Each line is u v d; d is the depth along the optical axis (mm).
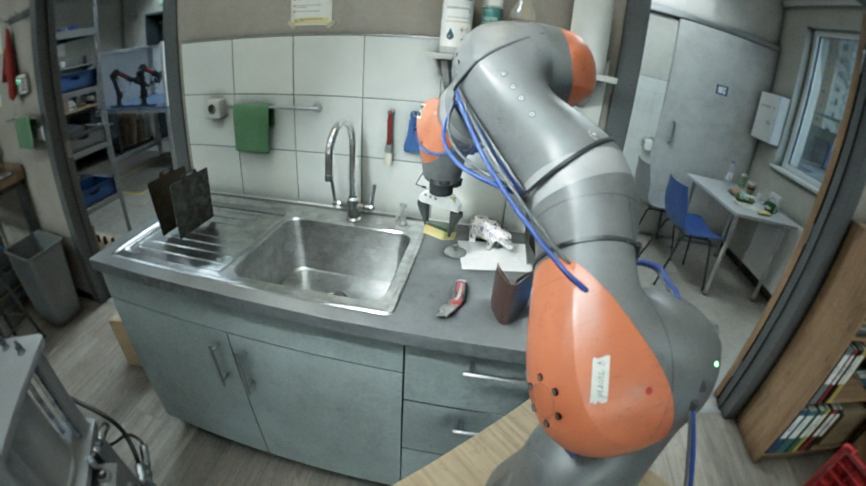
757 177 2978
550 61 458
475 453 663
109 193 2237
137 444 1278
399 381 967
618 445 306
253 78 1203
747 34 2549
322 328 879
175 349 1097
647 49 3980
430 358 910
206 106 1232
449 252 1154
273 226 1220
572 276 352
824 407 1192
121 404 1428
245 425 1234
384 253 1293
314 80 1184
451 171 911
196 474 1240
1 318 1647
